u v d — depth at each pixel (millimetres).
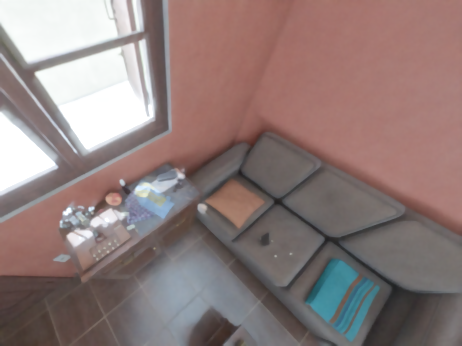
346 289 961
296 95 981
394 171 846
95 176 780
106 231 809
